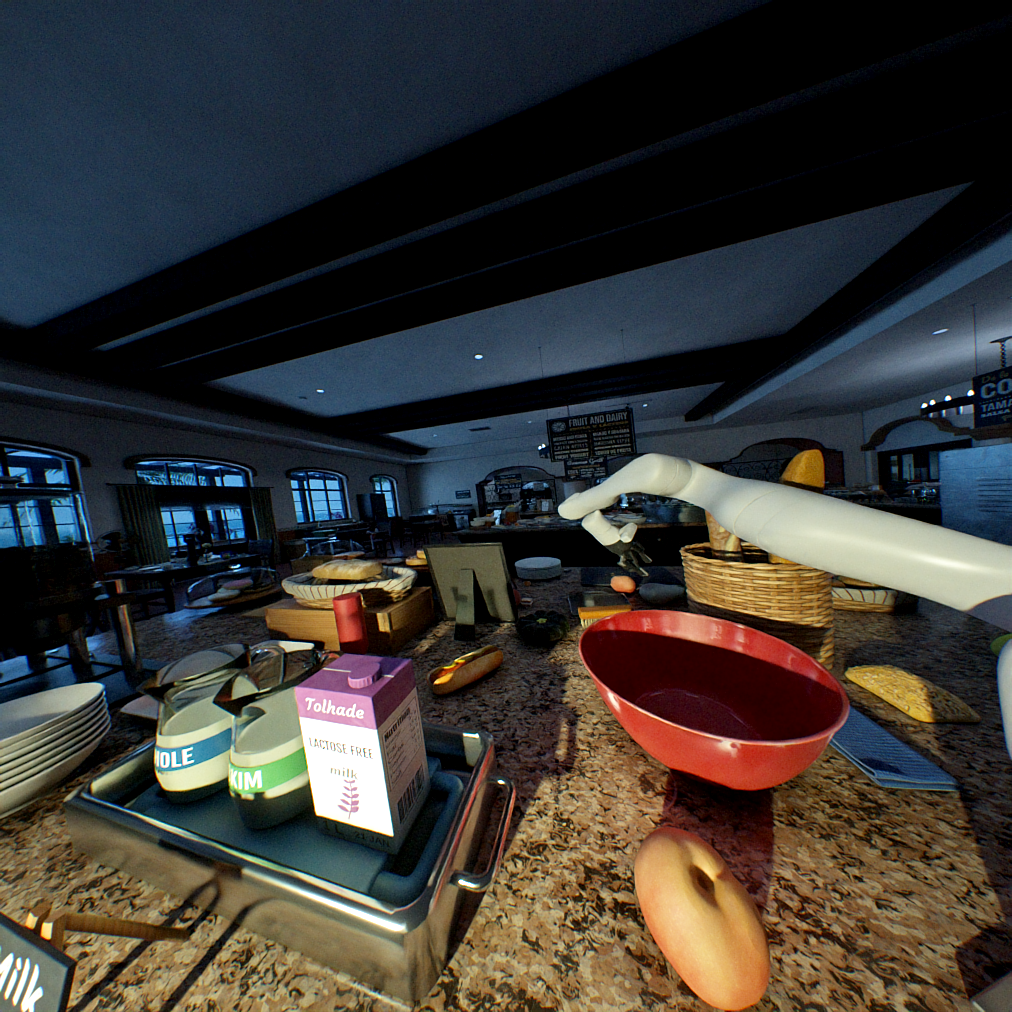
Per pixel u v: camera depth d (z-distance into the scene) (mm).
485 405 5470
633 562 792
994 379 2790
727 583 512
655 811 291
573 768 343
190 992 199
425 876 236
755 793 301
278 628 723
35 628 475
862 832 262
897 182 1767
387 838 249
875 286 2721
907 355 4032
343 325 2843
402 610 683
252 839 269
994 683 428
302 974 204
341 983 199
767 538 283
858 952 196
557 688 487
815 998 180
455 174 1562
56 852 293
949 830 258
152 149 1494
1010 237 2278
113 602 563
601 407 6548
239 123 1419
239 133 1456
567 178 1771
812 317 3393
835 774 314
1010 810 270
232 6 1094
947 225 2134
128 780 332
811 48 1190
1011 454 602
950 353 4071
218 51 1197
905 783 296
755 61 1216
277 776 273
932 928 204
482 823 276
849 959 193
